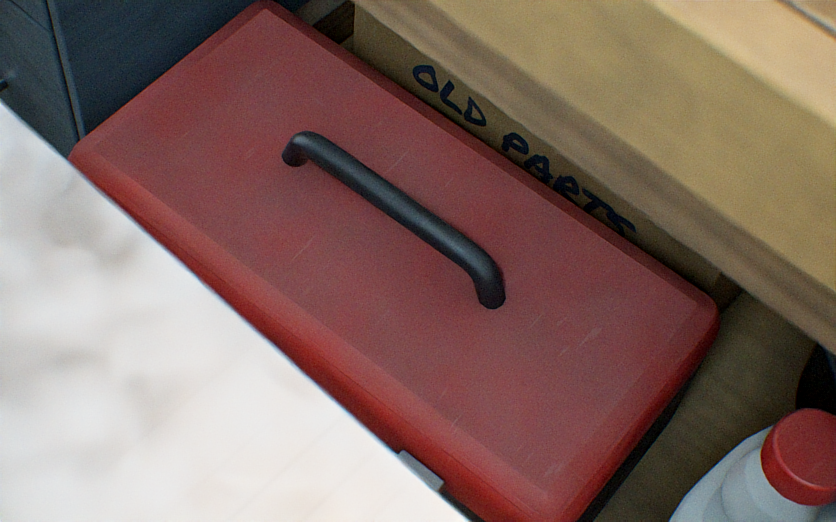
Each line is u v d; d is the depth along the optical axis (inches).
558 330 32.94
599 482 31.59
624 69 11.42
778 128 10.57
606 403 31.95
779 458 26.06
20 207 17.24
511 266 33.84
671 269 37.37
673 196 14.38
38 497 15.15
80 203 17.35
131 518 15.11
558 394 31.98
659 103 11.38
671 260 37.10
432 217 32.78
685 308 33.60
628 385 32.27
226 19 47.14
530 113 15.24
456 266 33.71
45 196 17.36
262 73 36.58
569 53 11.80
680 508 28.96
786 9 10.68
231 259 33.31
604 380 32.29
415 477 15.67
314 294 32.91
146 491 15.30
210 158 34.88
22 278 16.67
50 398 15.82
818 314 13.94
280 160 35.04
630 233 37.74
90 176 34.56
